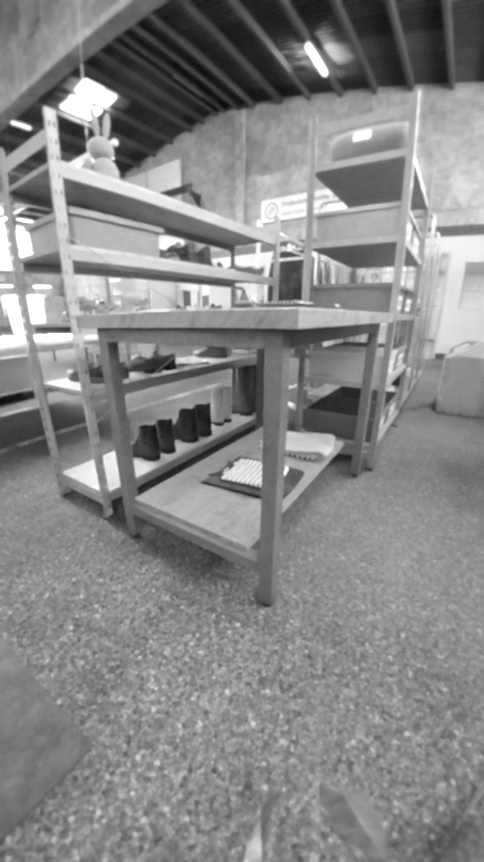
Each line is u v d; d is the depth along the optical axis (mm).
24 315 1326
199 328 792
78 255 1094
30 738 639
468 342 2779
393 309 1542
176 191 14667
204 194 14675
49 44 6179
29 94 7022
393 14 6450
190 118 13342
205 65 9684
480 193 9384
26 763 594
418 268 2155
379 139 1431
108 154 1231
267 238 2068
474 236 5620
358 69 9106
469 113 8777
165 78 10569
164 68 10047
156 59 9608
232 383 2771
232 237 2066
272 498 834
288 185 12549
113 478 1547
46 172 1008
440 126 9306
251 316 660
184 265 1522
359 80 9615
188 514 1141
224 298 8597
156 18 7760
